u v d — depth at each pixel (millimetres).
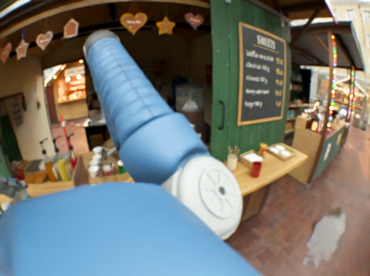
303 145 1995
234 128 1003
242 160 1018
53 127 5281
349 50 1432
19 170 749
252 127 1069
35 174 797
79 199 76
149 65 2782
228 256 61
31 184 671
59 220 56
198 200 165
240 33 799
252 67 902
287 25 933
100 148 1283
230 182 208
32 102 1674
